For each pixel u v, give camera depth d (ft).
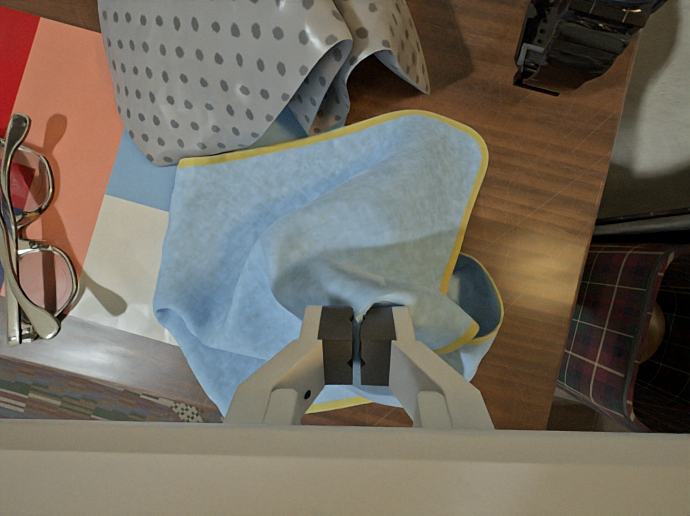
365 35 0.423
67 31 0.653
